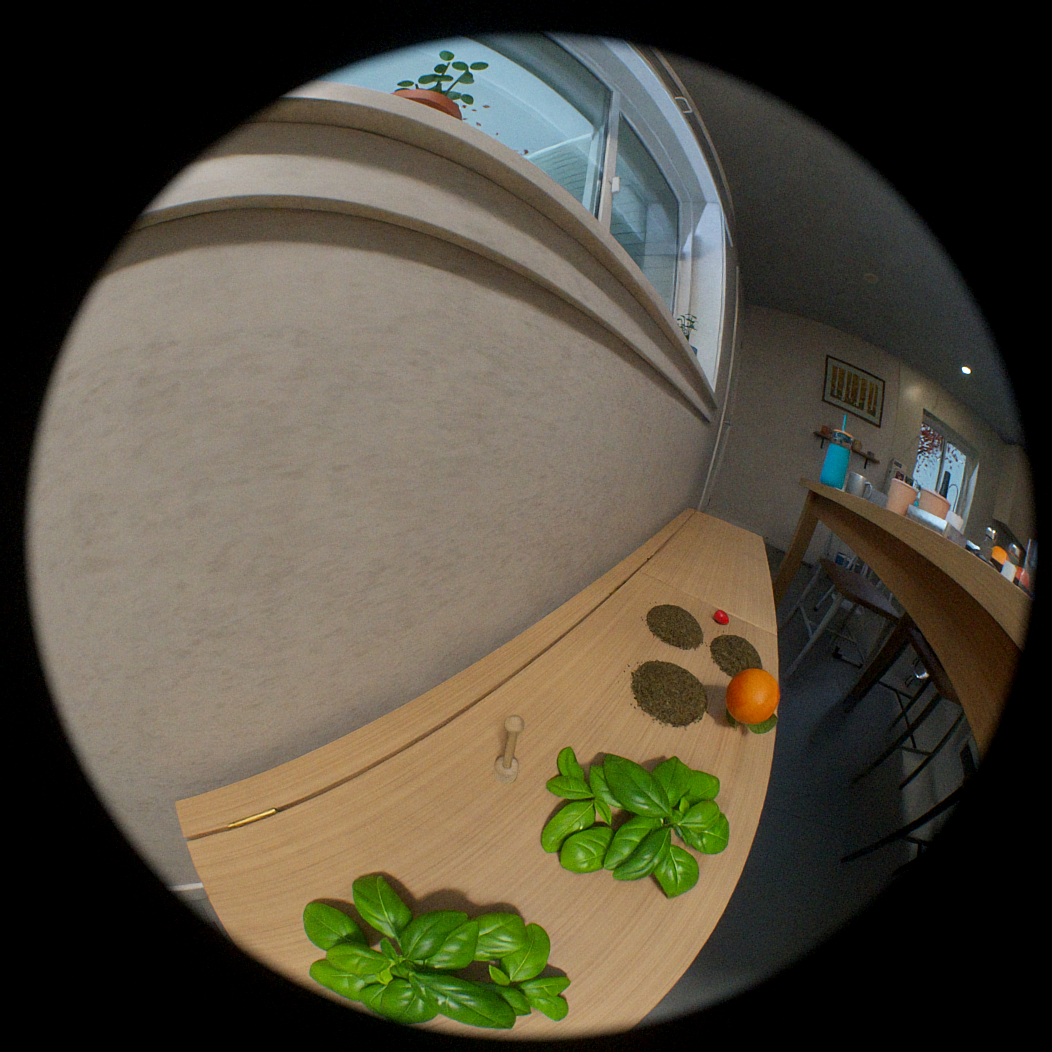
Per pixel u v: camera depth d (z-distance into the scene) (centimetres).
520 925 6.3
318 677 18.0
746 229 78.4
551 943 5.2
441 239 12.2
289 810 10.3
